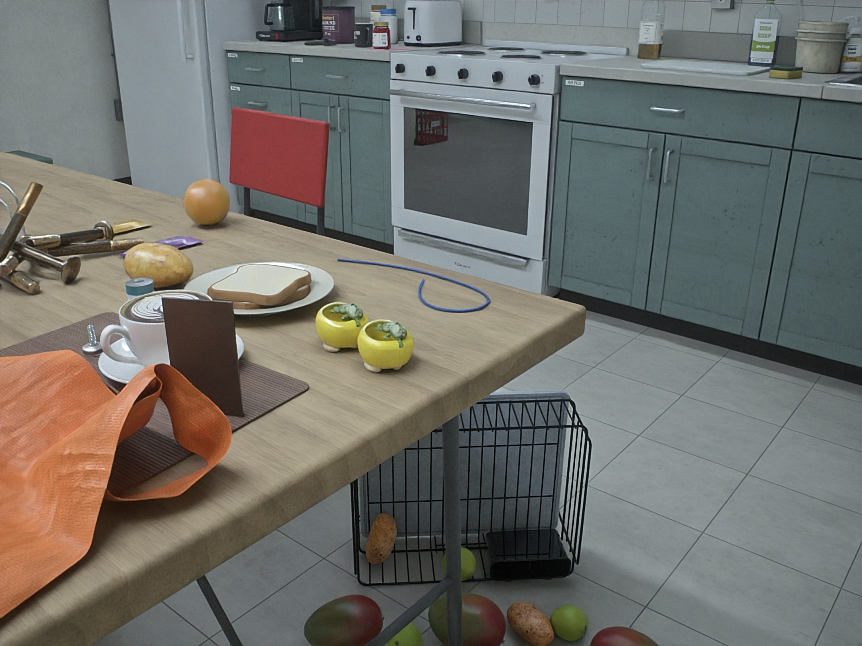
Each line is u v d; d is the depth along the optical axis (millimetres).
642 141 2588
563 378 2505
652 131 2579
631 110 2583
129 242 1250
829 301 2365
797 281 2409
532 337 960
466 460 1691
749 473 2012
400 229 3343
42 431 696
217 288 1015
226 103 3904
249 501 648
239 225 1398
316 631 1411
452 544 1244
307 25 3807
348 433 747
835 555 1712
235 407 765
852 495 1920
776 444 2142
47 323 985
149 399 641
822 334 2408
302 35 3760
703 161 2483
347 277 1149
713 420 2263
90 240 1252
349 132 3418
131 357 830
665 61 2686
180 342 747
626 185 2676
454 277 1153
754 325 2534
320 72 3421
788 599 1586
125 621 571
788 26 2754
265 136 2150
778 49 2781
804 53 2533
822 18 2676
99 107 4444
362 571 1665
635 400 2372
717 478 1991
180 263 1081
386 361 850
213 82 3814
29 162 1912
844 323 2356
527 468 1711
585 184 2774
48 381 721
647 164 2601
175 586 601
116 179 4639
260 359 894
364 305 1049
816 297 2386
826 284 2356
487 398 1636
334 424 762
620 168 2671
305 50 3414
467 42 3601
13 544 569
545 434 1646
